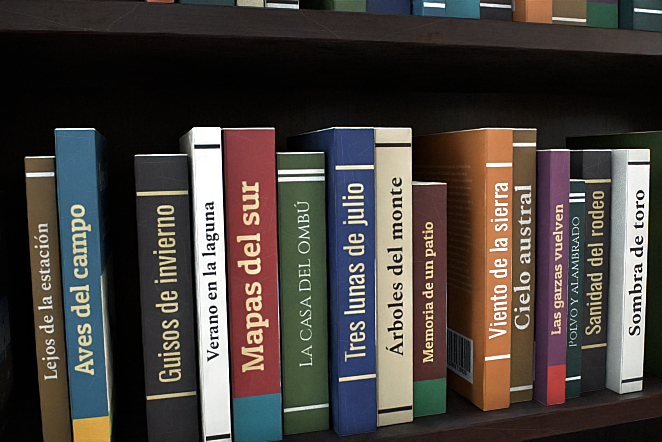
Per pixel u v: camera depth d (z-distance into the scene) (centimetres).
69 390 43.5
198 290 45.4
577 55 52.6
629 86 75.1
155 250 45.8
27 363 68.4
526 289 54.8
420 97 78.8
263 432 48.4
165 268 46.1
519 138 53.5
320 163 48.8
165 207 45.8
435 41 47.5
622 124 87.6
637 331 56.7
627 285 55.9
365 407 49.7
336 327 48.6
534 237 54.7
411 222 50.4
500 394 54.0
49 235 43.7
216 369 46.2
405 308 50.9
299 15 44.5
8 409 50.6
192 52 48.7
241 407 47.7
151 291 46.0
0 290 50.2
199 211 44.9
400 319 50.8
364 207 48.4
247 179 46.5
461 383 57.4
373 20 46.0
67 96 67.4
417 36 47.1
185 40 43.9
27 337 68.2
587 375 57.4
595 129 86.4
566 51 50.9
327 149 49.0
